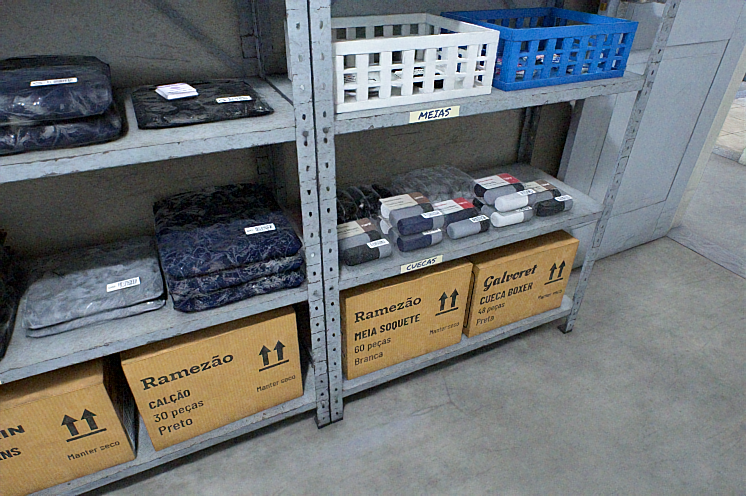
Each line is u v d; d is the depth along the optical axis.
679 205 2.239
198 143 0.811
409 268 1.186
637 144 1.795
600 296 1.880
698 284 1.957
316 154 0.924
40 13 0.953
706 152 2.126
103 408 1.021
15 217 1.119
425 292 1.294
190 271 0.947
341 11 1.204
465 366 1.561
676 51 1.637
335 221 1.015
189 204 1.136
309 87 0.844
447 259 1.232
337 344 1.210
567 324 1.670
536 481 1.234
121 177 1.176
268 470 1.246
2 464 0.991
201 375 1.098
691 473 1.260
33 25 0.958
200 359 1.074
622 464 1.278
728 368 1.573
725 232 2.312
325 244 1.034
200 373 1.094
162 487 1.203
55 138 0.743
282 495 1.192
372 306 1.234
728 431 1.370
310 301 1.098
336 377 1.274
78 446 1.046
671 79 1.696
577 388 1.492
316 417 1.370
